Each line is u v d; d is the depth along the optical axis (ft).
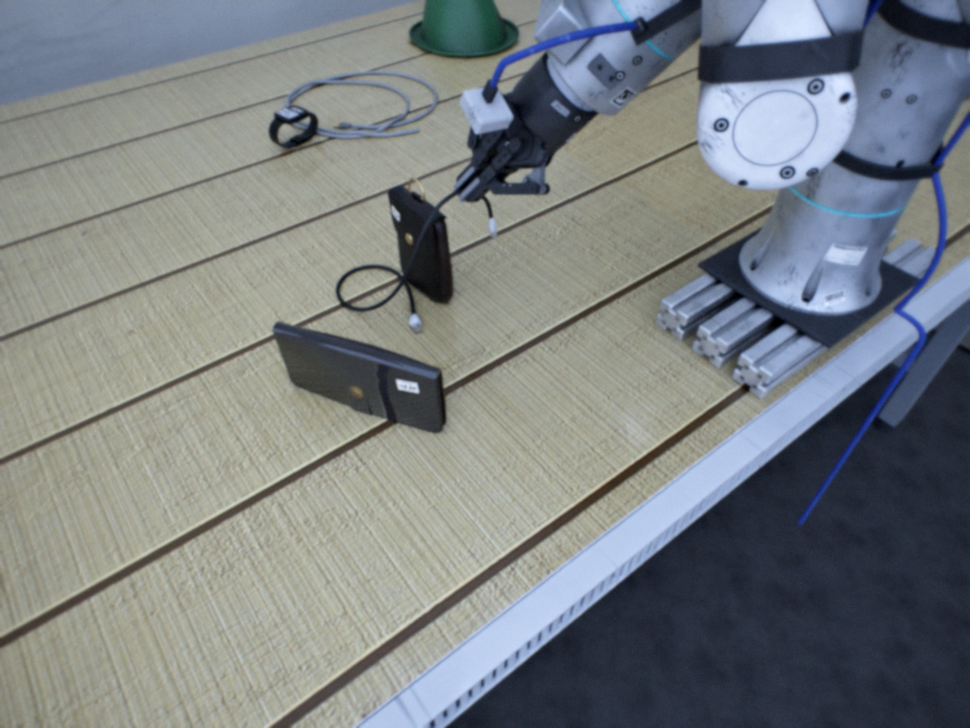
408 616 1.825
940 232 2.156
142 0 4.684
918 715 3.909
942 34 1.769
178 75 4.275
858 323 2.407
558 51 1.800
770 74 1.353
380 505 2.068
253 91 4.113
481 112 1.886
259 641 1.782
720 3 1.380
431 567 1.924
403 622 1.814
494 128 1.931
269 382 2.430
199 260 2.938
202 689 1.701
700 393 2.380
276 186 3.358
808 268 2.381
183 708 1.671
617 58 1.786
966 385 5.676
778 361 2.305
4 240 3.045
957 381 5.708
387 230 3.089
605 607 4.351
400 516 2.040
